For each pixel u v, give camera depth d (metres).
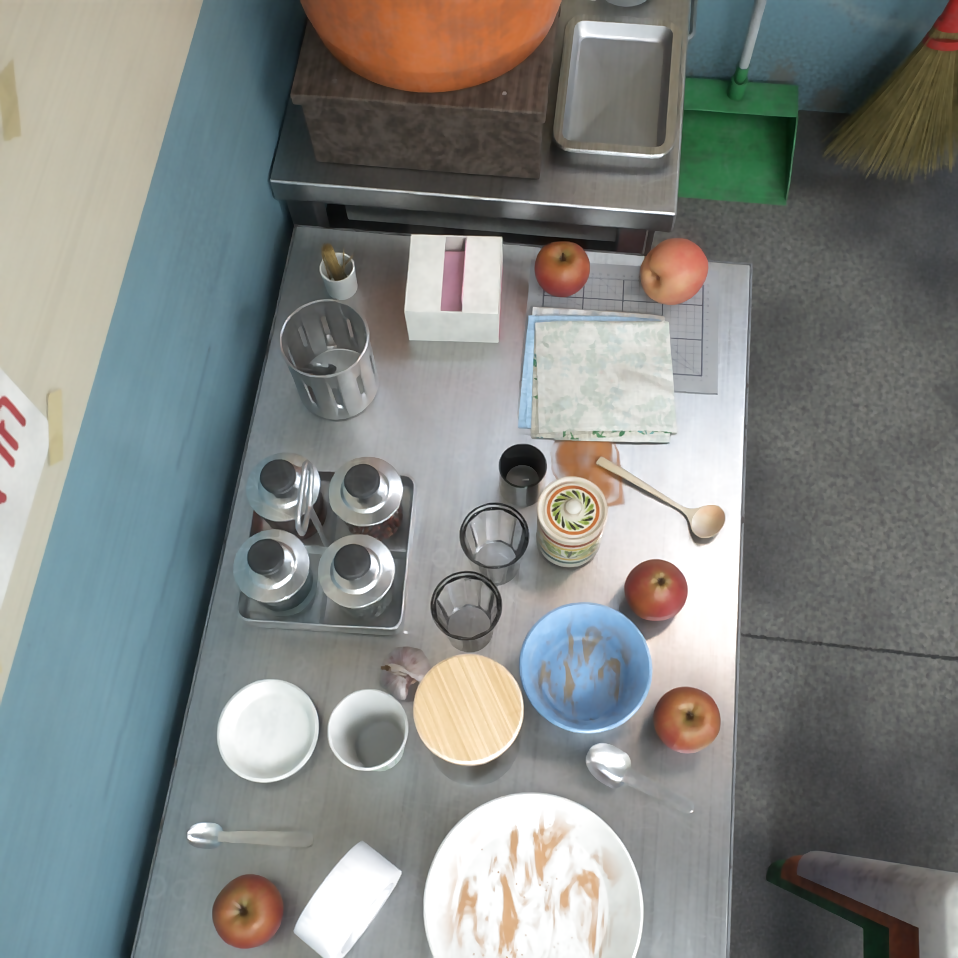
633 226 1.393
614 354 1.337
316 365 1.357
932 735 1.887
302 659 1.221
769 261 2.263
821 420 2.121
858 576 2.000
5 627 0.844
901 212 2.298
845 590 1.990
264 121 1.371
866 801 1.849
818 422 2.120
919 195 2.313
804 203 2.315
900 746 1.882
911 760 1.872
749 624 1.972
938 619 1.964
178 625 1.243
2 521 0.820
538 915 1.108
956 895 1.171
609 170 1.389
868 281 2.237
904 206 2.304
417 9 1.132
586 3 1.496
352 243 1.431
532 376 1.339
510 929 1.104
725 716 1.181
